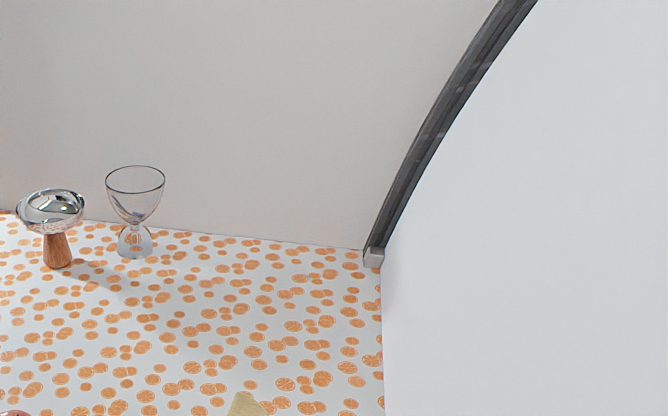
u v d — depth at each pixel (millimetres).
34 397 750
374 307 839
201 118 867
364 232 925
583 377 353
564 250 414
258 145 870
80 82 886
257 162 891
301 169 877
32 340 837
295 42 761
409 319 681
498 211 527
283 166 883
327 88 786
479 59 723
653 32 467
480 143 637
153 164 953
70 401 741
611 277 366
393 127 799
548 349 388
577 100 499
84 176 1016
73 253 1005
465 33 728
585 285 381
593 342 356
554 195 456
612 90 466
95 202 1052
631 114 431
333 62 765
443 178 710
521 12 694
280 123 836
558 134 495
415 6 720
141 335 829
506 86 644
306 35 753
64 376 776
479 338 480
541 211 461
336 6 730
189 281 920
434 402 539
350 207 899
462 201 619
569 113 498
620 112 443
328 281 894
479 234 547
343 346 783
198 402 724
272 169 892
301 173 882
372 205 886
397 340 711
